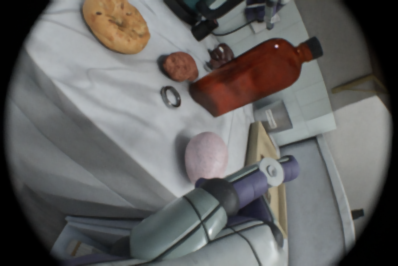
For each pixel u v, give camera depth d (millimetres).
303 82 585
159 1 332
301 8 454
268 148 579
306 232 483
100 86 169
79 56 159
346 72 526
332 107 620
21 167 432
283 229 424
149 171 185
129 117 187
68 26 156
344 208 445
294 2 443
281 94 637
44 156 293
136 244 55
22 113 217
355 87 546
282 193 516
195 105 309
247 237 62
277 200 503
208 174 197
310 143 718
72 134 207
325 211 492
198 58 389
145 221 65
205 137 214
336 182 516
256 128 503
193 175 203
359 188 849
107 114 166
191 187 230
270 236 65
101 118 160
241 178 85
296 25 481
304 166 658
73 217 681
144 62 236
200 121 305
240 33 541
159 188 203
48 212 693
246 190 82
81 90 151
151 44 262
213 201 71
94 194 340
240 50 576
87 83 158
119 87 188
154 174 189
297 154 720
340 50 491
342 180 845
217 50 438
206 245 58
